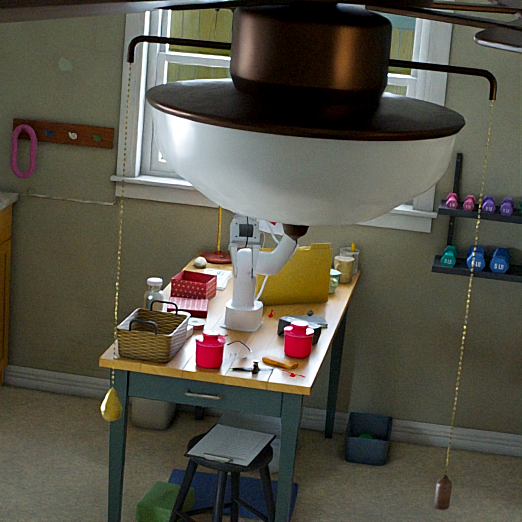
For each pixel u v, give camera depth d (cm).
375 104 111.3
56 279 596.3
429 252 564.1
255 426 588.9
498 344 568.5
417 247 564.5
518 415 574.5
